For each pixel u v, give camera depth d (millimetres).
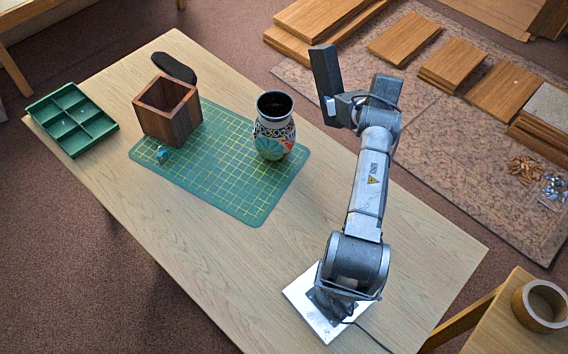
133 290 1615
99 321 1550
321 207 1095
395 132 715
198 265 1005
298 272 998
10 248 1704
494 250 1723
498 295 894
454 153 1985
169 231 1053
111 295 1603
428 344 1395
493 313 870
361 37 2439
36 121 1224
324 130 2061
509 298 887
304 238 1046
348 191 1123
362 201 607
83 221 1774
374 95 750
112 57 2331
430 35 2410
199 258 1014
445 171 1927
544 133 1923
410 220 1078
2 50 1921
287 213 1084
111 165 1160
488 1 2490
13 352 1489
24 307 1575
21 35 2384
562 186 1890
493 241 1745
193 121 1195
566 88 2232
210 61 1395
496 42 2428
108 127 1232
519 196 1859
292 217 1078
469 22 2541
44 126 1220
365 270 552
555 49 2415
